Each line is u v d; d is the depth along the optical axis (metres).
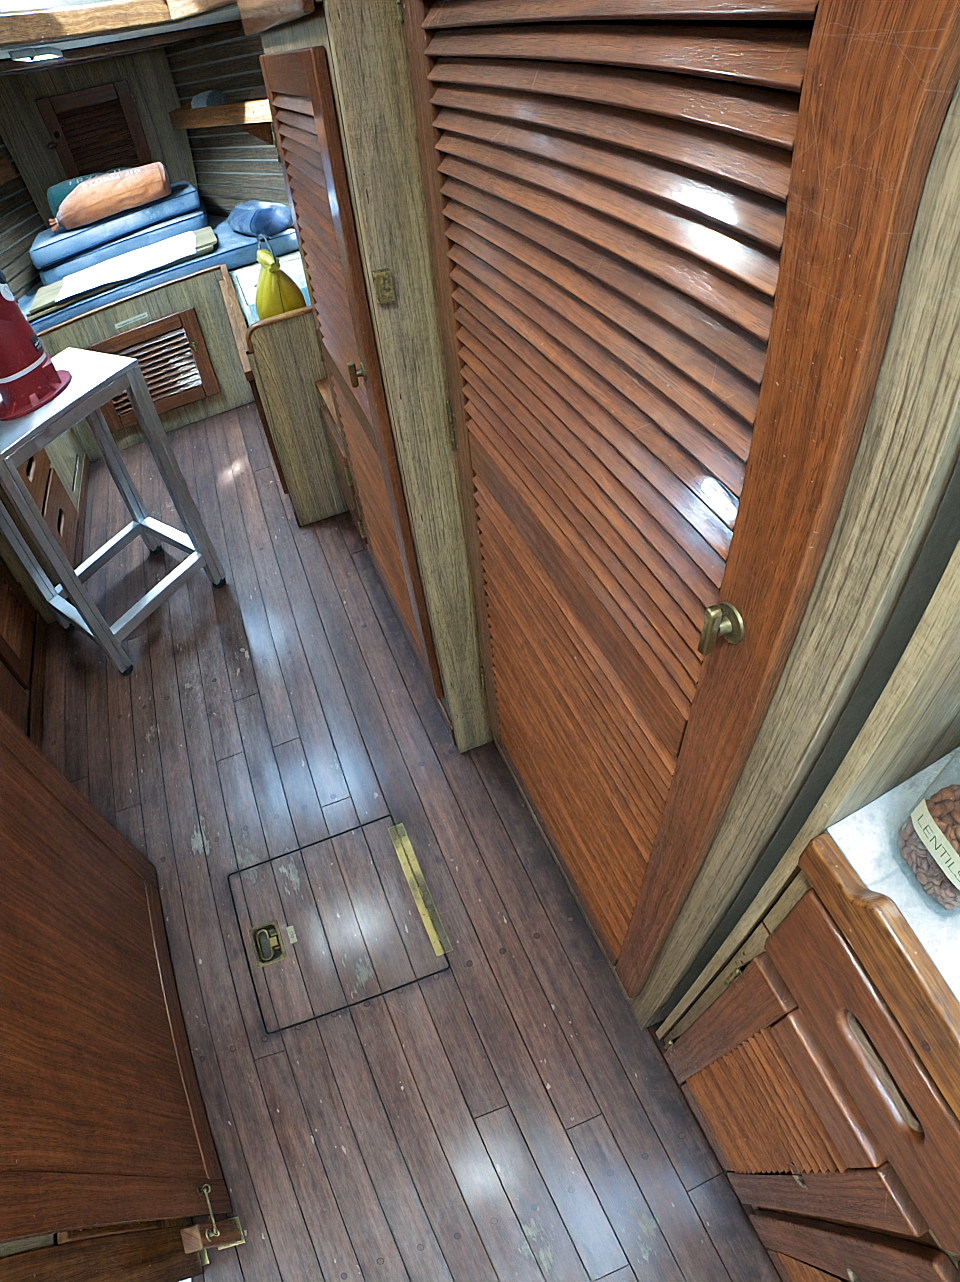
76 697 1.759
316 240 0.972
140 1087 0.917
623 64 0.295
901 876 0.413
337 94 0.611
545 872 1.377
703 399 0.388
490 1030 1.187
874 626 0.339
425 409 0.927
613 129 0.338
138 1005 1.054
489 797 1.494
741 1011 0.651
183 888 1.397
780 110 0.233
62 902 0.948
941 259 0.209
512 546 0.857
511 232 0.535
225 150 2.410
